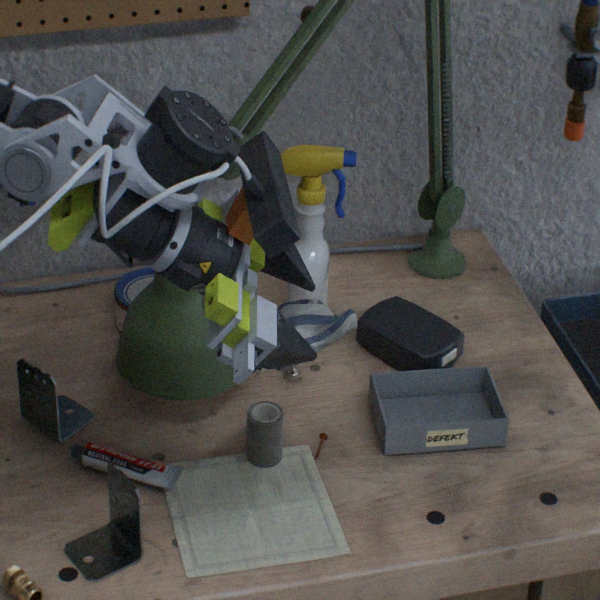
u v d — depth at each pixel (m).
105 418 1.515
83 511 1.397
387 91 1.722
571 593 1.497
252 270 1.196
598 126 1.821
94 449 1.438
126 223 1.115
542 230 1.882
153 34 1.611
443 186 1.730
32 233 1.700
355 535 1.382
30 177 1.119
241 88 1.673
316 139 1.731
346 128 1.734
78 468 1.448
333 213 1.790
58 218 1.156
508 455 1.484
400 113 1.742
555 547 1.389
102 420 1.512
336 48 1.677
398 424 1.514
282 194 1.150
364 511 1.410
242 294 1.187
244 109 1.439
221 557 1.350
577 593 1.499
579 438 1.509
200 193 1.147
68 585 1.315
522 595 1.495
